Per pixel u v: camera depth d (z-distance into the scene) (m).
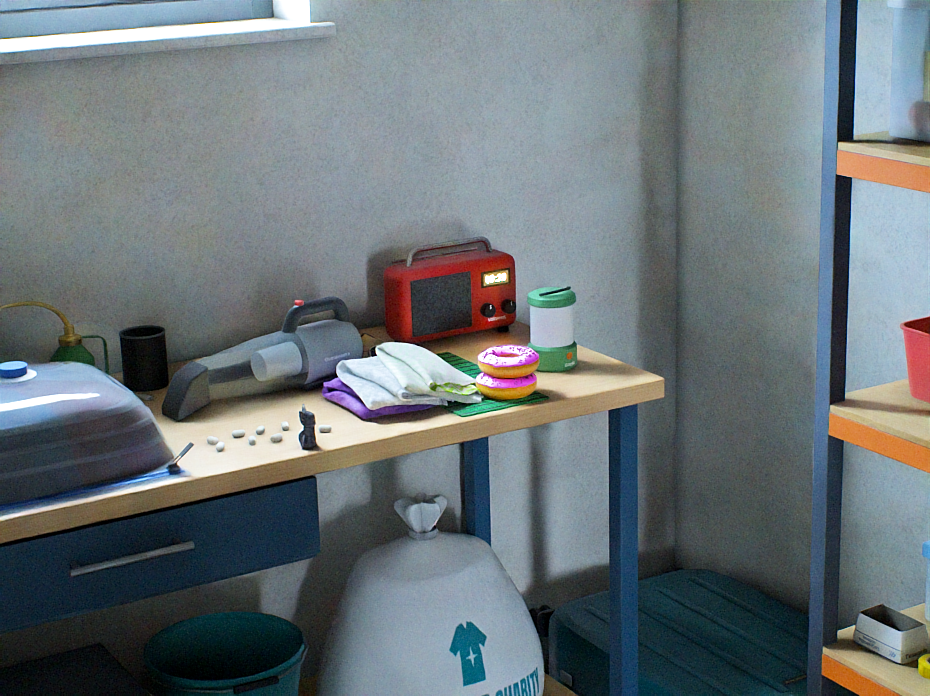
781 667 3.358
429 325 3.283
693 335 3.836
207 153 3.223
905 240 3.224
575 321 3.741
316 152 3.337
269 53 3.242
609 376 3.090
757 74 3.507
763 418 3.672
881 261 3.288
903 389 2.837
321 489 3.510
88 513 2.566
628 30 3.644
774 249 3.551
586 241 3.709
